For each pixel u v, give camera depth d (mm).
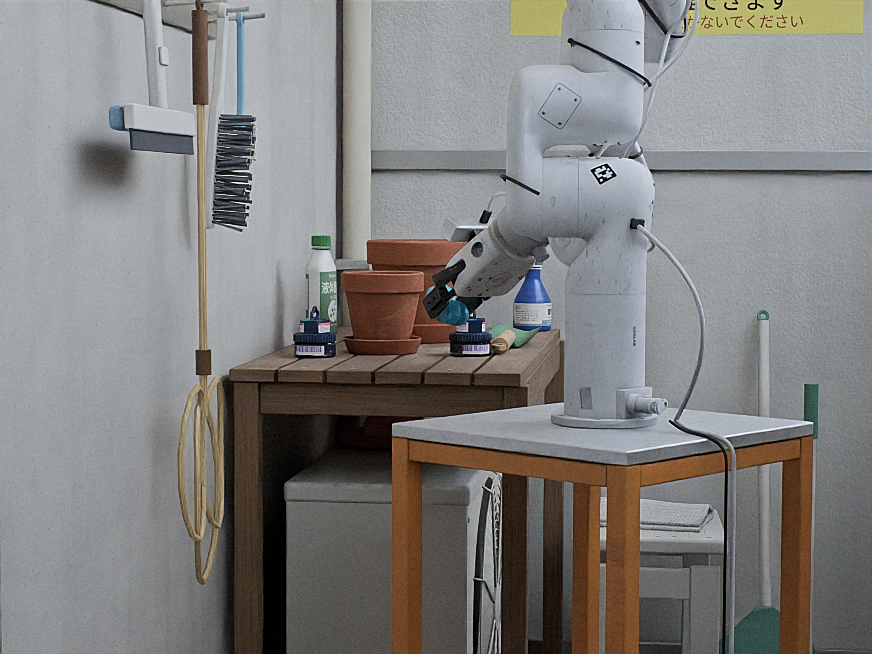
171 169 2287
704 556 3277
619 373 2192
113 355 2062
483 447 2128
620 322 2188
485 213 2533
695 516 3131
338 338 3075
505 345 2763
